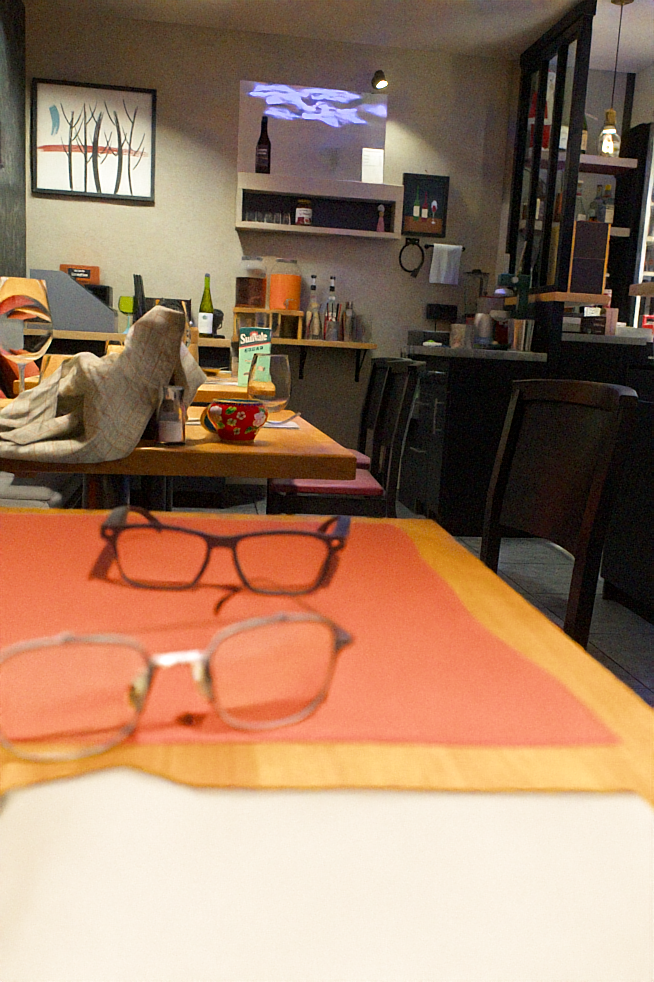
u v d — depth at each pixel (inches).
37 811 10.15
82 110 178.96
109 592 19.47
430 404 174.47
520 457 69.39
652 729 13.90
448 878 9.40
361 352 196.72
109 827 9.60
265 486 198.50
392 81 187.63
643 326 193.71
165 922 8.47
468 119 191.31
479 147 192.68
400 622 18.49
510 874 9.52
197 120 183.33
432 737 13.09
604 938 8.54
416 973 7.96
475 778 11.99
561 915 8.89
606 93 194.67
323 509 106.99
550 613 121.51
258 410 47.91
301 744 12.71
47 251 183.50
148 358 46.38
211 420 48.36
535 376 164.75
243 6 168.30
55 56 177.34
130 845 9.46
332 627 13.24
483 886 9.30
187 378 47.24
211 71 182.08
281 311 185.45
